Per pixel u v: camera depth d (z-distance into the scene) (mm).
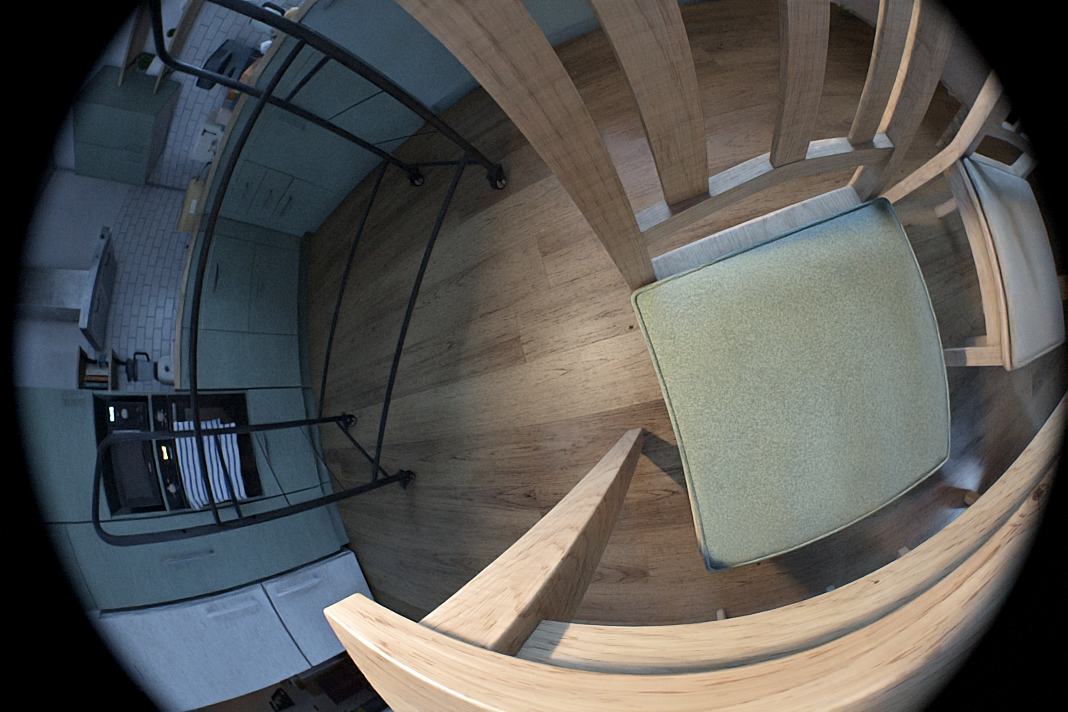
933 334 152
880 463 183
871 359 203
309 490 1279
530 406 888
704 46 638
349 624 98
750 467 263
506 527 911
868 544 394
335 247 1501
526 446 889
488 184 998
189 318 845
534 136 129
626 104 778
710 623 110
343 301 1400
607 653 112
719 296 288
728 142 644
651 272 312
